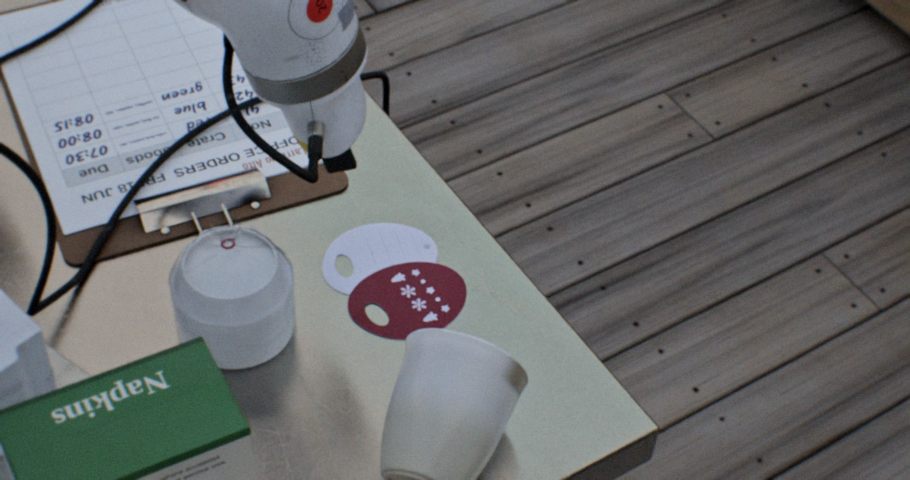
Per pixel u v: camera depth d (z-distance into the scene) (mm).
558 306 2185
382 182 1130
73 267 1053
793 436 2043
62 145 1133
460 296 1053
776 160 2434
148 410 812
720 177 2398
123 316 1024
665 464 1998
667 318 2181
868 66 2620
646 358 2125
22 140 1136
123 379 826
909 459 2026
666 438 2029
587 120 2476
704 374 2111
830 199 2376
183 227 1082
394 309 1041
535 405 991
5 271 1046
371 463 951
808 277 2254
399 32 2609
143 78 1192
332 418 974
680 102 2521
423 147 2406
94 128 1148
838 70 2607
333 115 883
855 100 2553
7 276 1043
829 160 2441
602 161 2408
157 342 1010
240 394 983
